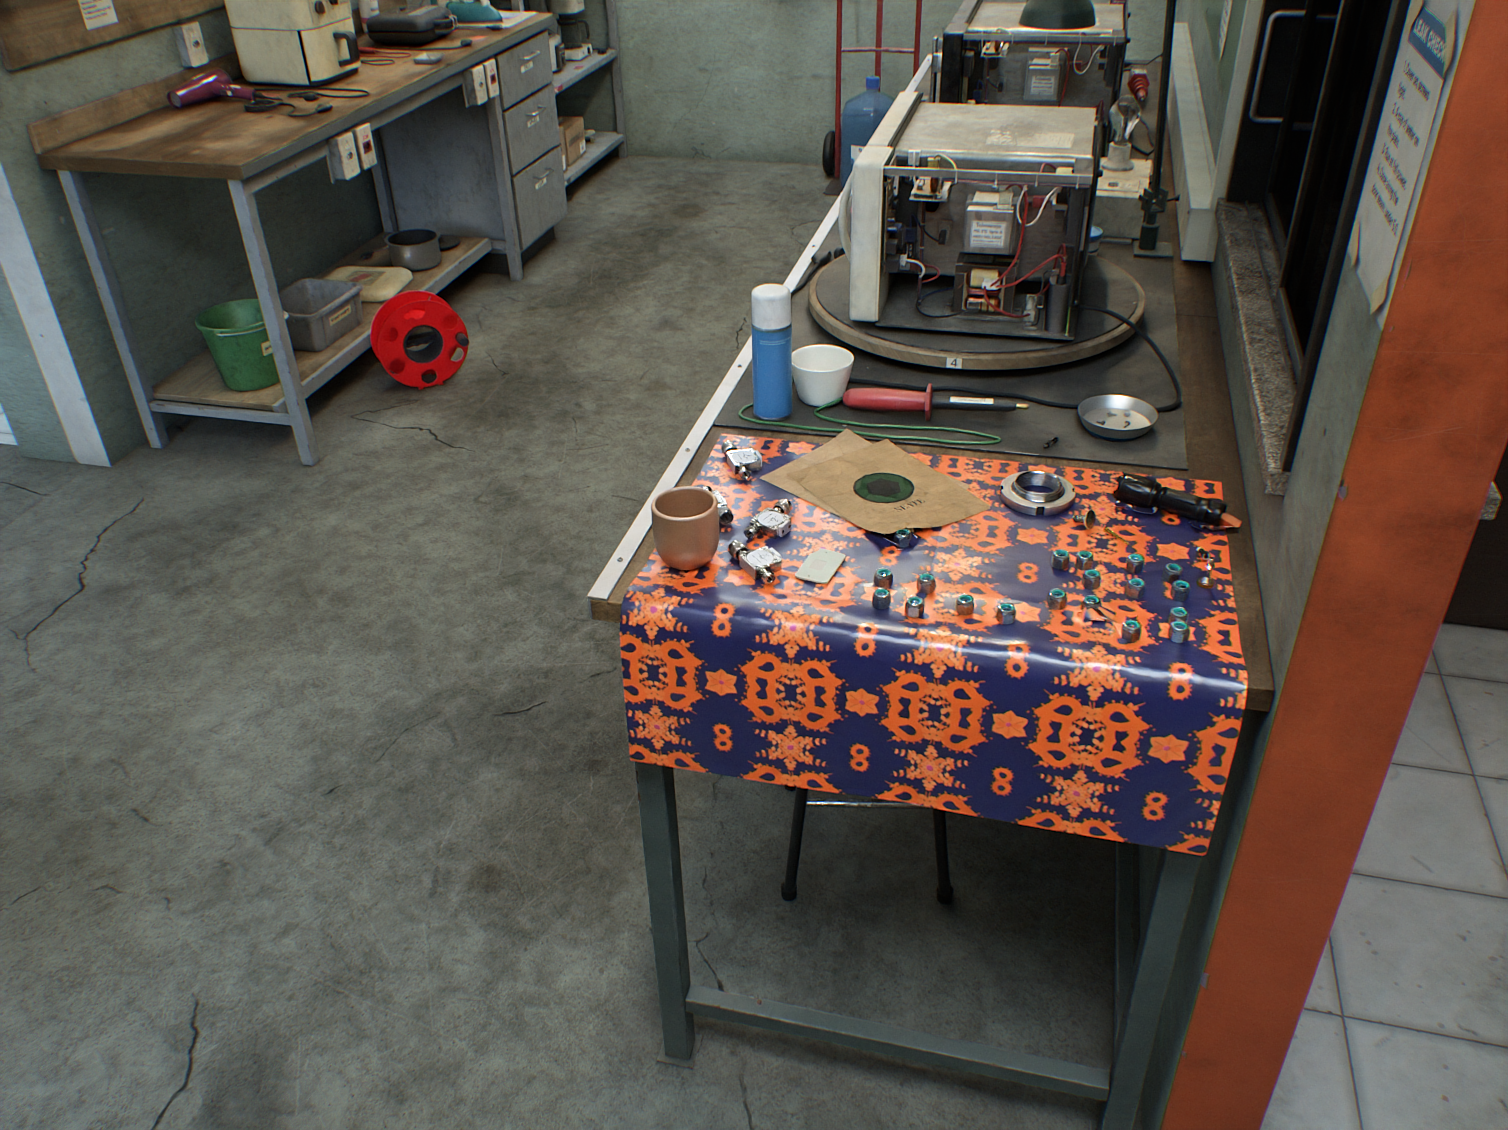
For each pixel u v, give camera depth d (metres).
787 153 6.048
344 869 2.281
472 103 4.246
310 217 4.437
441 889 2.234
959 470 1.646
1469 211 0.947
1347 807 1.283
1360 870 2.205
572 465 3.553
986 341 1.877
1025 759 1.360
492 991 2.046
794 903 2.181
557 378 4.053
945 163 1.872
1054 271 1.812
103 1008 2.042
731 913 2.167
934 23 5.553
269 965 2.104
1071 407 1.776
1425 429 1.047
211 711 2.676
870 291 1.880
